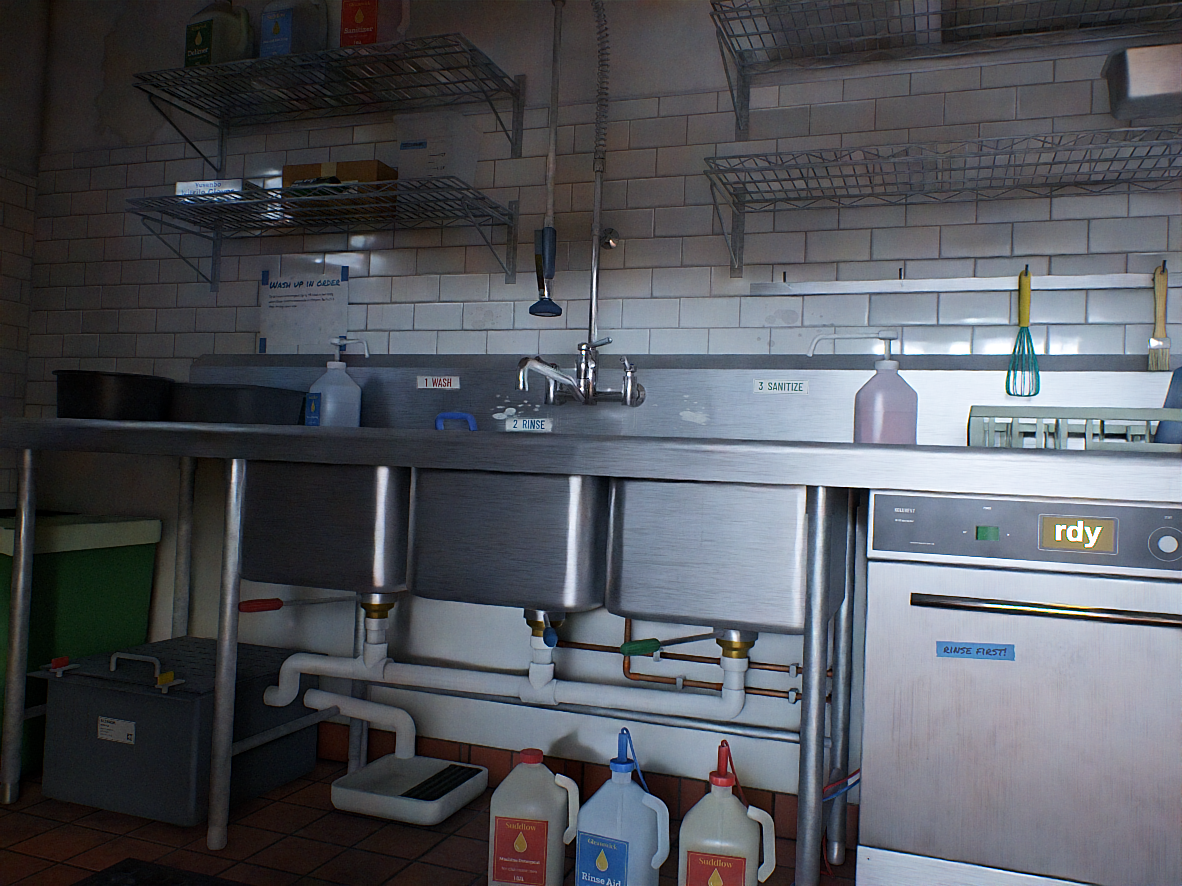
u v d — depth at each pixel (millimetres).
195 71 2640
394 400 2610
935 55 2201
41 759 2510
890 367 2016
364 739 2455
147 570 2815
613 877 1779
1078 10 2027
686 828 1764
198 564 2878
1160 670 1463
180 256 2760
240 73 2674
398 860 2043
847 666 2125
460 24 2652
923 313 2200
